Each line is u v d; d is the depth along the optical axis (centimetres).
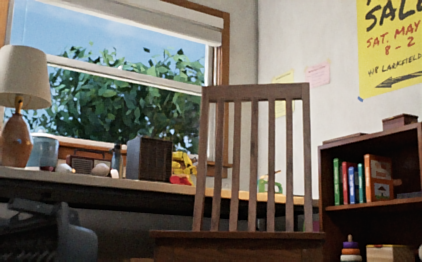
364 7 314.8
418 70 277.4
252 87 214.9
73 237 72.2
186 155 287.8
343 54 323.7
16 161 231.2
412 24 284.5
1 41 299.9
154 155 260.3
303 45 355.2
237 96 214.9
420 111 273.1
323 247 270.5
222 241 155.3
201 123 213.9
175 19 363.2
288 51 367.3
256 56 395.2
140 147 253.3
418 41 279.9
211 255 154.9
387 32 297.8
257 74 392.6
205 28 371.4
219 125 212.3
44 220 80.3
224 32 382.0
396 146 272.8
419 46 279.0
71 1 323.7
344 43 324.3
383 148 278.0
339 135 317.1
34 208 76.3
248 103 383.4
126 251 316.6
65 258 70.6
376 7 307.0
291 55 364.0
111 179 236.6
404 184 272.5
